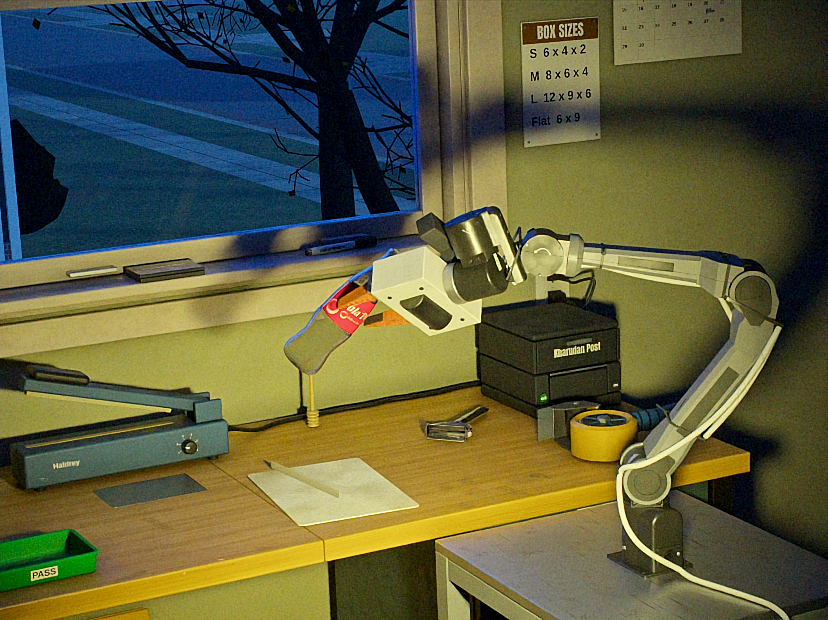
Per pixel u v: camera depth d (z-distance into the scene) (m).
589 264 2.442
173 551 2.584
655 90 3.459
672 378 3.594
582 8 3.357
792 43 3.580
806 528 3.813
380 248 3.227
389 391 3.319
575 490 2.779
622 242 3.486
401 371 3.323
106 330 3.044
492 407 3.219
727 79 3.527
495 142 3.307
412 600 2.977
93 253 3.070
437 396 3.302
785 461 3.756
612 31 3.394
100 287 3.004
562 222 3.419
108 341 3.049
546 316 3.229
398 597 3.024
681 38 3.457
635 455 2.508
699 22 3.468
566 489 2.775
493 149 3.308
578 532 2.664
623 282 3.503
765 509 3.755
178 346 3.122
